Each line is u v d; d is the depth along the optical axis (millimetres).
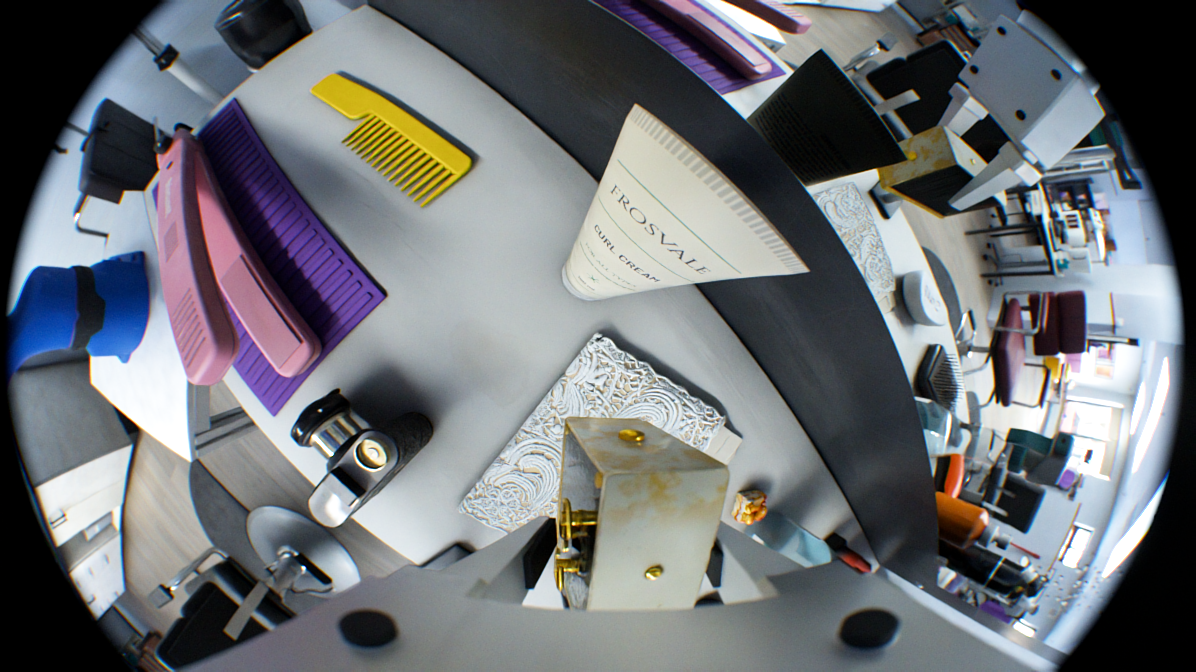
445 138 202
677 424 242
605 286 167
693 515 69
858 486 267
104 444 406
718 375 259
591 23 98
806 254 138
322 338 194
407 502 219
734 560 58
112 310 143
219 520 824
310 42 151
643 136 75
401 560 1036
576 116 177
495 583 52
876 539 315
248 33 88
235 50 99
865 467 231
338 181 188
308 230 185
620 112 148
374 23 165
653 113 134
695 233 96
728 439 262
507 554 65
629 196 100
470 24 139
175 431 236
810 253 136
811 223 121
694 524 69
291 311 177
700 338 253
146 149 219
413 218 205
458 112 201
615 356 233
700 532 69
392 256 204
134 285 181
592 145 195
